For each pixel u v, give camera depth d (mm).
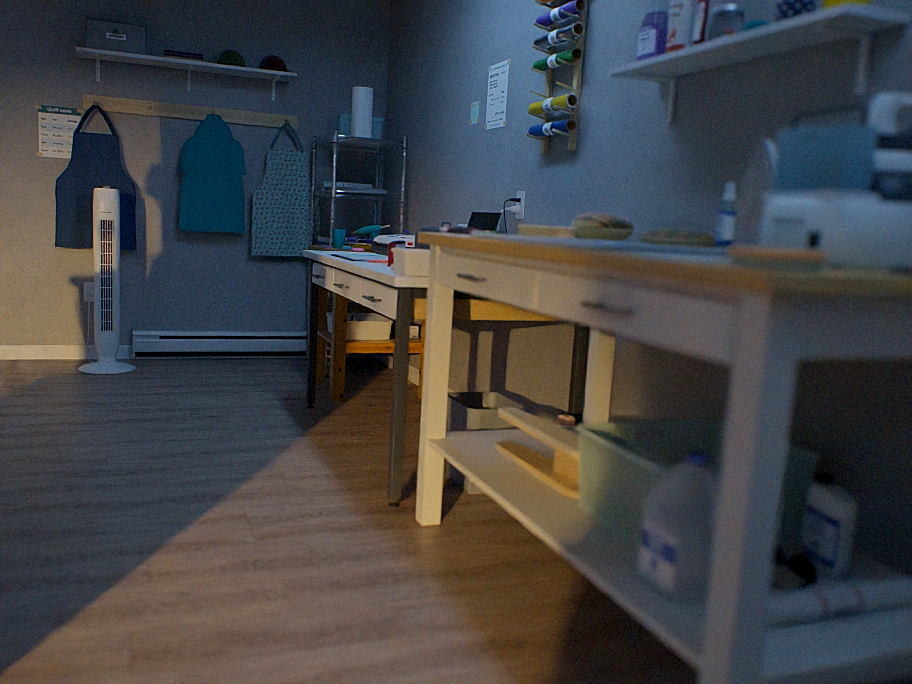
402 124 4966
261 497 2716
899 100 1463
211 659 1731
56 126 4642
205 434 3423
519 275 1903
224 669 1697
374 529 2496
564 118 3094
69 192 4655
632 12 2673
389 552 2332
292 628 1878
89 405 3793
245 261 5129
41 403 3780
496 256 2039
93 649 1745
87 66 4652
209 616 1911
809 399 1971
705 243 2154
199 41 4837
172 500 2642
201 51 4849
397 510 2668
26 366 4574
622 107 2726
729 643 1229
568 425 2564
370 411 3989
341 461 3159
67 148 4679
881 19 1700
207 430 3486
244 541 2350
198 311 5076
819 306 1194
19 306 4721
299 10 5008
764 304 1161
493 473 2193
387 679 1694
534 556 2363
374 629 1894
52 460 2974
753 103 2150
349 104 5203
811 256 1167
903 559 1732
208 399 4043
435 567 2249
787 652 1337
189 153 4815
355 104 4637
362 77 5206
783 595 1436
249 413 3815
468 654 1809
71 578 2063
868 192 1391
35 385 4130
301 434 3508
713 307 1266
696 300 1304
